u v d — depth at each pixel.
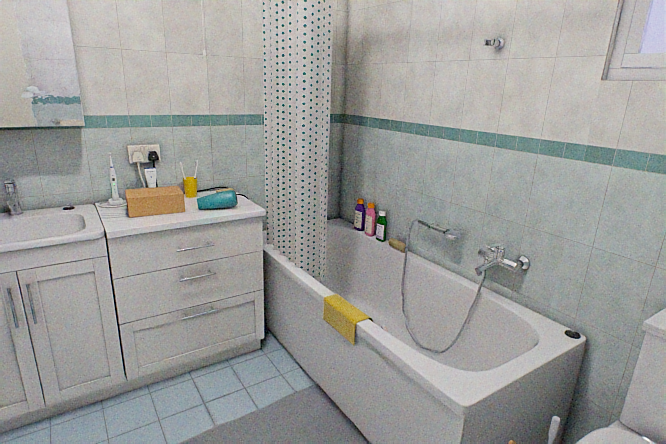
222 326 2.130
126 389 1.996
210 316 2.077
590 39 1.442
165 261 1.867
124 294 1.808
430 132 2.115
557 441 1.725
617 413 1.544
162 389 2.026
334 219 2.891
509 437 1.453
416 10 2.078
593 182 1.500
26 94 1.668
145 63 2.019
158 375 2.067
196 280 1.974
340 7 2.498
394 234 2.464
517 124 1.713
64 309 1.701
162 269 1.870
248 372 2.167
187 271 1.937
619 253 1.461
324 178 1.980
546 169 1.638
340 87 2.650
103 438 1.740
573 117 1.526
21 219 1.811
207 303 2.040
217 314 2.095
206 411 1.901
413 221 2.213
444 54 1.973
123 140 2.059
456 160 2.002
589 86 1.466
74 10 1.815
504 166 1.791
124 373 1.978
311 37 1.801
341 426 1.830
